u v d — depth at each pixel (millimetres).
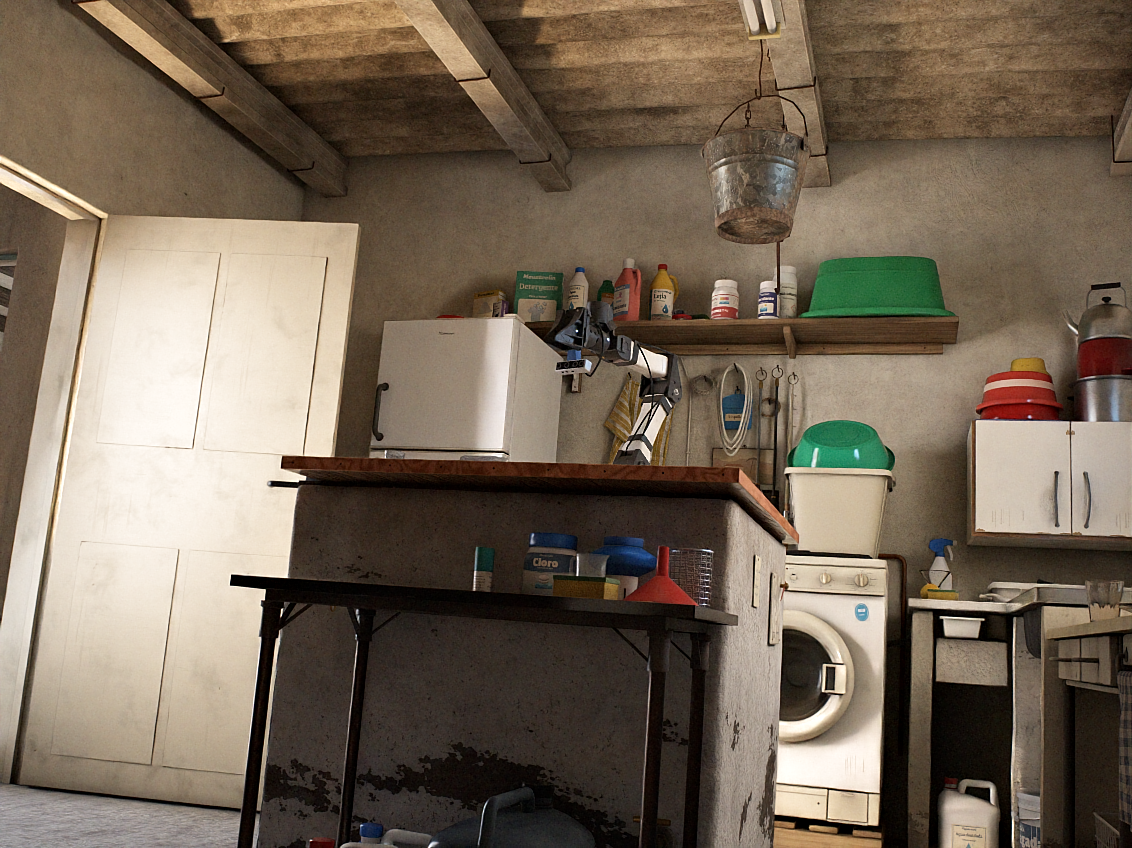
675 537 2082
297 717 2239
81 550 3712
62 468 3839
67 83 3780
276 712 2256
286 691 2258
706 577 2049
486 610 1723
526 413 4157
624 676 2056
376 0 3816
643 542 2011
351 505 2304
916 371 4247
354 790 2168
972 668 3414
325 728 2216
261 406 3766
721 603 2030
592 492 2155
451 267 4964
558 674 2095
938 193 4365
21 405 4277
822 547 3743
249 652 3599
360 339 5027
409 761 2147
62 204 3862
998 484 3728
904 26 3671
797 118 3942
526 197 4923
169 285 3883
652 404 2738
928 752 3400
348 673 2225
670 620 1669
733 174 3239
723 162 3263
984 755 3888
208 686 3586
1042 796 2534
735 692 2127
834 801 3375
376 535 2271
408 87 4479
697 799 1905
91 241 3992
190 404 3787
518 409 4073
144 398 3805
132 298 3884
